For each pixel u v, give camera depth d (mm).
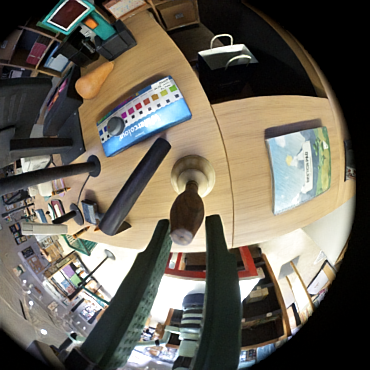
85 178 310
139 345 154
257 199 152
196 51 632
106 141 218
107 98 216
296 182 98
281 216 130
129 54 162
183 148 187
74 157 303
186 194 78
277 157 111
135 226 276
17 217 3284
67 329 2241
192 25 434
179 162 188
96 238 377
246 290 220
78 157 303
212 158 172
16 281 1921
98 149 262
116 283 2520
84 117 258
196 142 176
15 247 2756
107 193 285
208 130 162
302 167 86
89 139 267
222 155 164
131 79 182
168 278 336
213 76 235
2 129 84
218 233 54
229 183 169
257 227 159
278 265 753
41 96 110
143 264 51
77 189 344
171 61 142
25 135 171
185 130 177
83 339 136
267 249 834
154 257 54
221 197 181
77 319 4240
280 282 714
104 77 185
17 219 3341
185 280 308
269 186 136
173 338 426
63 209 434
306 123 62
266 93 225
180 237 54
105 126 210
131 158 232
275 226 139
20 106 87
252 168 146
